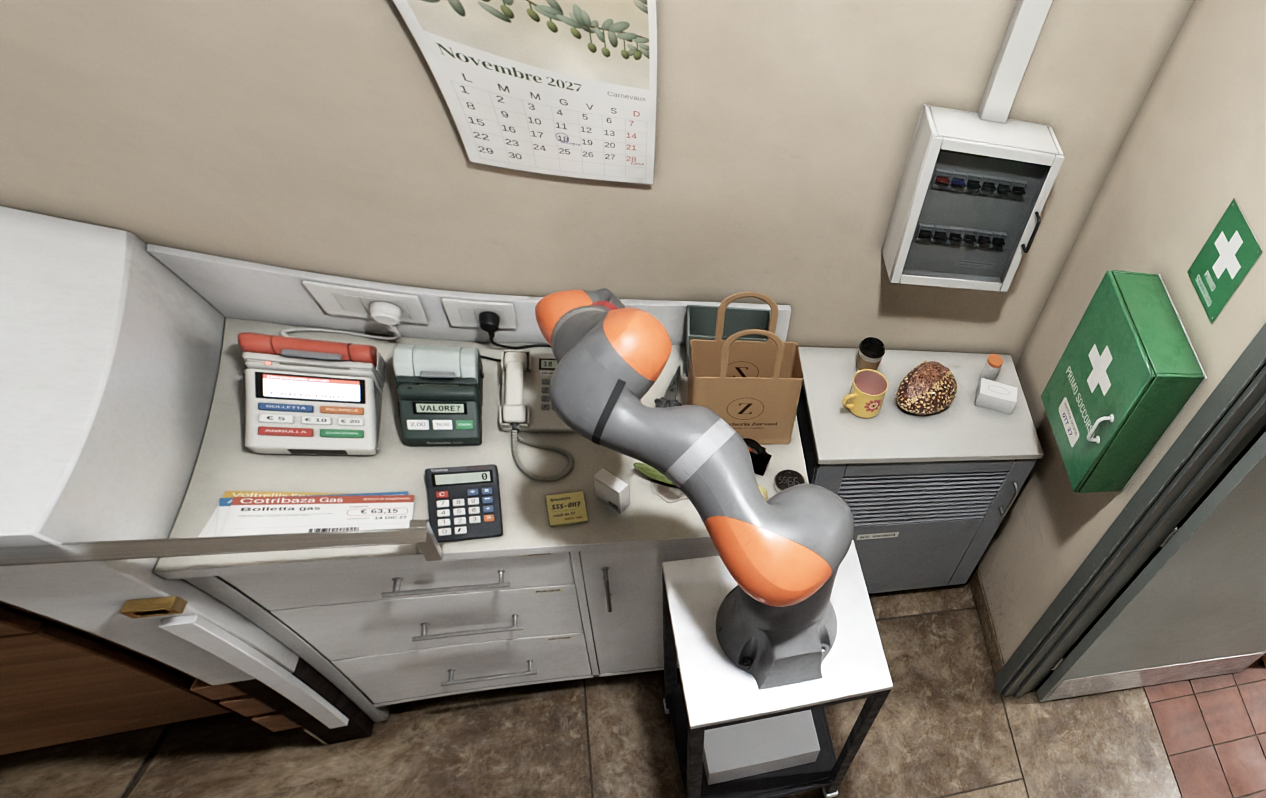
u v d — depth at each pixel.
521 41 1.420
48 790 2.005
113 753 2.038
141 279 1.603
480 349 1.874
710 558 1.819
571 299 1.604
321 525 1.576
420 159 1.554
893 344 2.398
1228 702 3.275
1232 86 1.691
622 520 1.813
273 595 1.620
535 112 1.510
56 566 1.424
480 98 1.475
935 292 2.279
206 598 1.582
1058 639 2.589
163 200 1.589
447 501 1.653
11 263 1.553
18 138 1.530
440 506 1.644
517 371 1.797
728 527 1.415
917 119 1.820
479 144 1.533
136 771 2.028
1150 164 1.955
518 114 1.507
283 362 1.659
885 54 1.665
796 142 1.767
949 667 2.880
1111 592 2.396
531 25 1.405
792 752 2.220
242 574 1.555
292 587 1.612
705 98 1.610
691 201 1.797
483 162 1.560
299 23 1.405
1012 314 2.449
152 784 2.021
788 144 1.765
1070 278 2.315
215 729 2.074
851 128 1.785
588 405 1.329
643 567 1.921
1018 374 2.640
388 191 1.591
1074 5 1.706
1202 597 2.513
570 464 1.815
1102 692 3.054
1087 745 2.935
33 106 1.498
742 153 1.744
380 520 1.608
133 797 2.009
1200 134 1.789
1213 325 1.787
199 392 1.630
